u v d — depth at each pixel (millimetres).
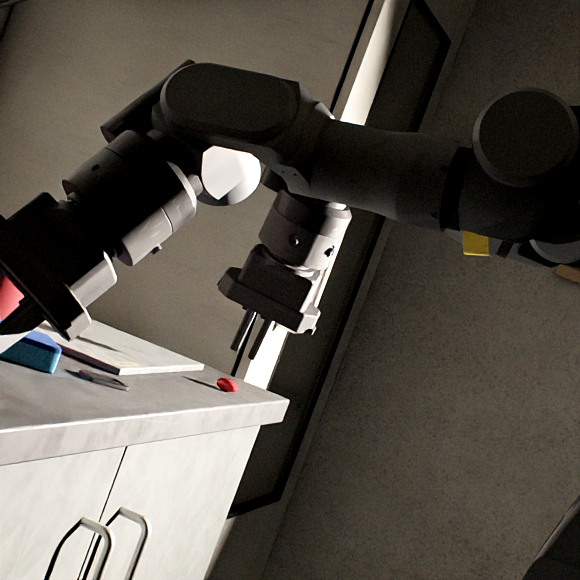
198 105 1058
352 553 2400
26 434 1042
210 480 1640
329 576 2409
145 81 1888
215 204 1149
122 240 1051
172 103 1062
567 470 2310
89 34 1913
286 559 2431
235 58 1855
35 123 1928
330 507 2414
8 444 1019
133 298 1877
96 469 1271
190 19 1874
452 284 2376
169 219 1071
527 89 1008
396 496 2384
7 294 1392
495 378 2349
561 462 2313
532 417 2330
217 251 1848
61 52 1923
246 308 1589
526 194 1010
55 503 1207
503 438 2341
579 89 2335
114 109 1898
